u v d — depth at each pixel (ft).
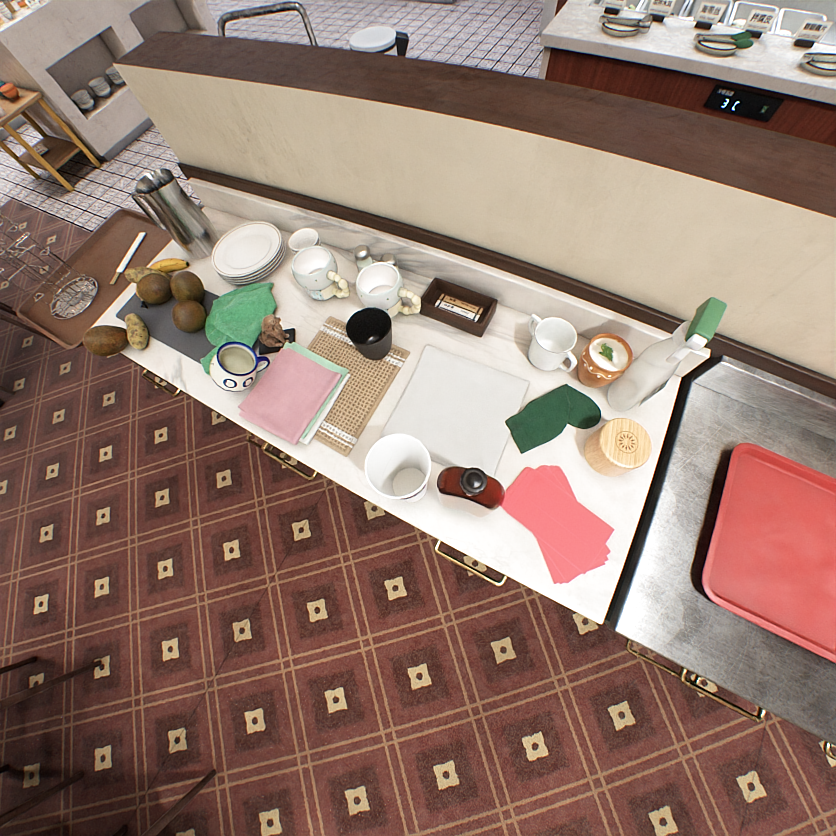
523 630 4.240
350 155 1.982
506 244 2.032
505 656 4.152
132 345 2.478
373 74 1.722
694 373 2.090
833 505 1.734
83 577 4.928
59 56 7.255
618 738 3.724
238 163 2.505
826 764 3.417
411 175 1.915
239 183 2.651
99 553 5.043
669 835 3.352
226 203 2.898
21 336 6.901
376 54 1.806
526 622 4.270
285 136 2.071
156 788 3.894
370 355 2.183
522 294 2.199
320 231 2.637
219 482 5.296
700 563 1.718
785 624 1.566
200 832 3.703
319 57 1.856
